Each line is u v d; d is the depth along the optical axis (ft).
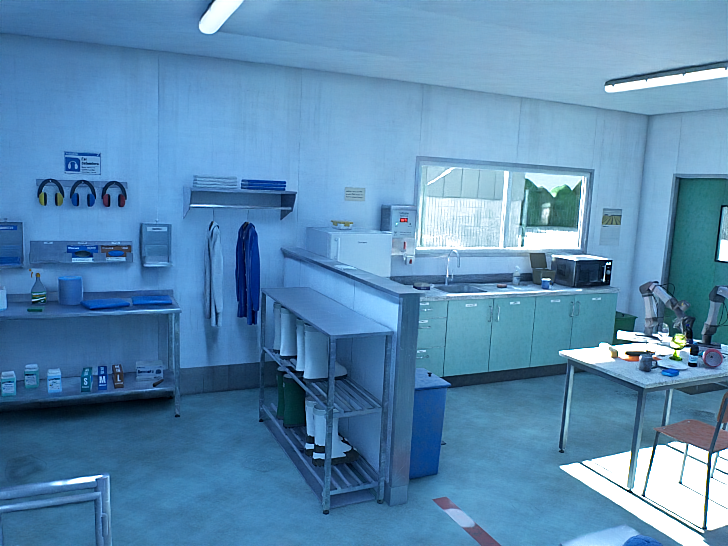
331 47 13.997
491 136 19.671
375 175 18.154
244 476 12.300
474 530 10.705
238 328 17.098
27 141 14.211
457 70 16.011
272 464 12.892
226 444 13.752
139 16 11.874
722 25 10.465
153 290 15.918
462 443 14.424
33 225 14.539
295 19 11.686
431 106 18.590
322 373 12.371
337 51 14.397
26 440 13.348
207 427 14.640
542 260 20.864
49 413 14.932
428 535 10.497
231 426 14.776
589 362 13.101
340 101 17.341
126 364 15.957
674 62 13.582
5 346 14.670
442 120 18.824
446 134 18.959
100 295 15.383
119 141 15.067
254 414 15.613
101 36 13.730
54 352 15.166
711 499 12.108
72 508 10.733
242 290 16.299
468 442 14.496
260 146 16.578
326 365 12.385
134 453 13.046
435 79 17.517
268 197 16.889
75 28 13.026
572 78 16.233
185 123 15.665
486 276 20.363
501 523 10.976
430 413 12.426
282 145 16.831
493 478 12.714
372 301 11.987
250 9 11.112
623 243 22.906
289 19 11.704
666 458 14.003
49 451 12.890
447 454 13.786
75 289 14.528
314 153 17.254
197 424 14.786
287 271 17.068
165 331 16.258
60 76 14.293
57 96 14.332
